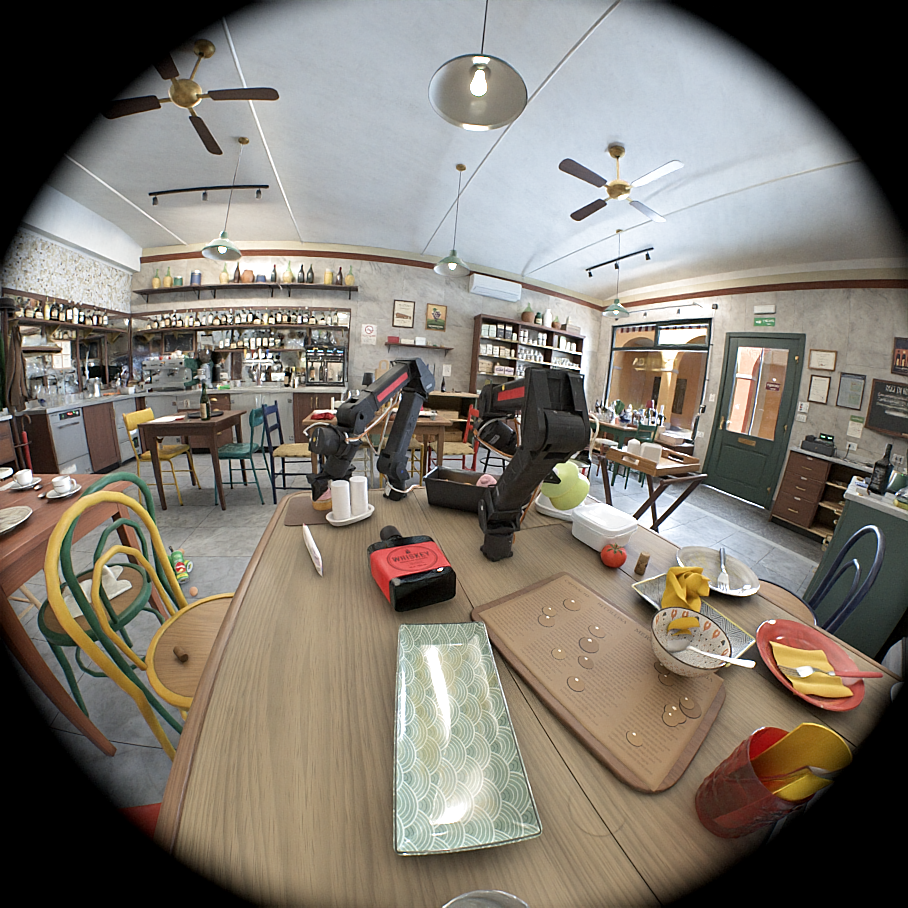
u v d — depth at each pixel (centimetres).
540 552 63.6
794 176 98.3
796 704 20.0
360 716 25.5
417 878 10.7
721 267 296.5
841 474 192.8
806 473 205.9
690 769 17.6
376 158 201.5
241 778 15.4
